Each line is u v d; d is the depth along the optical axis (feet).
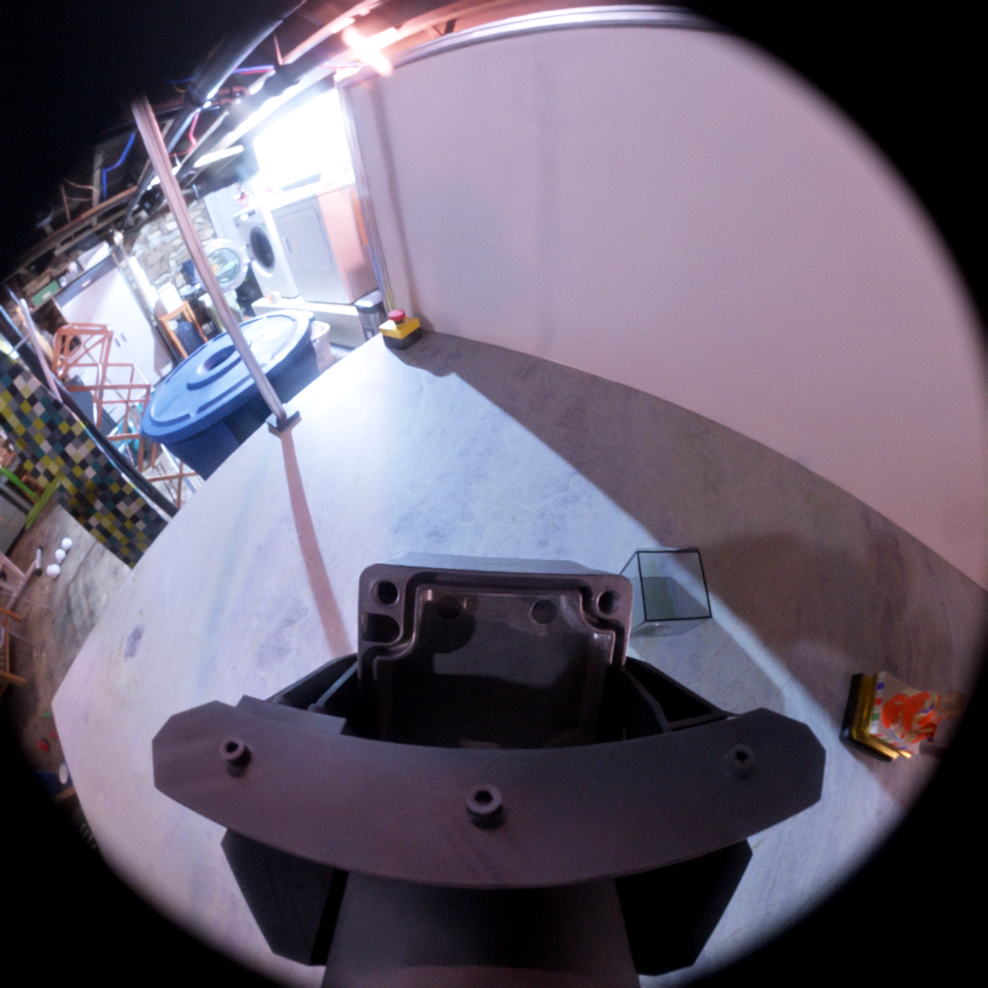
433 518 1.510
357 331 7.293
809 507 1.370
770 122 0.502
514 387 2.016
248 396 2.475
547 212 1.395
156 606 1.277
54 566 4.329
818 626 1.015
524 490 1.566
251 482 1.731
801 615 1.064
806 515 1.345
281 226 5.956
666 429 1.746
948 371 0.573
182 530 1.563
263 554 1.448
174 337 8.095
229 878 0.557
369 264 6.994
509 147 1.167
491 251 1.748
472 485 1.602
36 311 3.861
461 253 1.853
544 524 1.455
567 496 1.531
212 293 1.217
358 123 1.266
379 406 2.006
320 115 4.217
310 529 1.516
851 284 0.752
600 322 1.762
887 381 0.870
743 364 1.416
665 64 0.525
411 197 1.646
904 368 0.762
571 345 1.995
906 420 0.879
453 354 2.290
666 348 1.643
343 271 6.508
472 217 1.611
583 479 1.580
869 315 0.770
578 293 1.695
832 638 0.965
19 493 5.386
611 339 1.807
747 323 1.251
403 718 0.307
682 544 1.341
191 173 5.696
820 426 1.309
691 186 0.927
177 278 8.953
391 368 2.251
